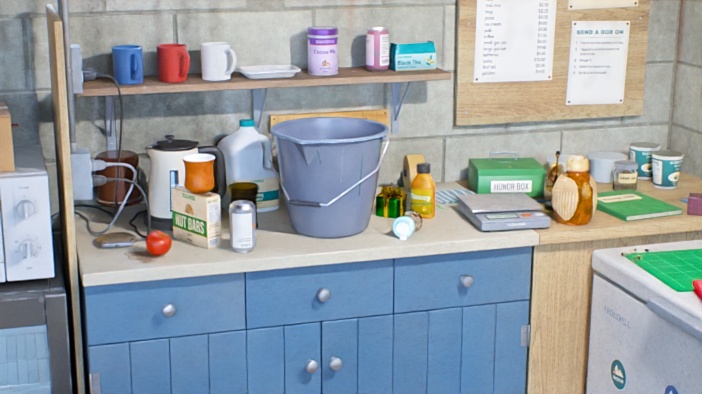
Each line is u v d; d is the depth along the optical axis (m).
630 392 2.933
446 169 3.578
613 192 3.386
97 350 2.792
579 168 3.071
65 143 2.724
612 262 2.972
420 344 3.045
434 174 3.572
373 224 3.112
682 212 3.234
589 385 3.144
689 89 3.652
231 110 3.335
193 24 3.239
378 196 3.176
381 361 3.024
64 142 2.723
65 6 2.705
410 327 3.023
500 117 3.544
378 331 2.999
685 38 3.653
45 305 2.714
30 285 2.777
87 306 2.757
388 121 3.483
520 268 3.074
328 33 3.210
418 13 3.423
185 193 2.915
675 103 3.735
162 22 3.214
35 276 2.778
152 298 2.799
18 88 3.148
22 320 2.705
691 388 2.662
